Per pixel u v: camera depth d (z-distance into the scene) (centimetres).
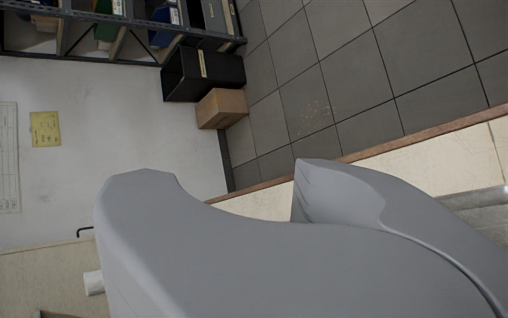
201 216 7.0
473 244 6.3
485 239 6.5
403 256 5.9
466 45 103.6
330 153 158.9
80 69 186.9
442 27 109.6
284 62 181.5
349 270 5.4
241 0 211.8
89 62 191.1
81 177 173.8
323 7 155.0
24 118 162.7
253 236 6.4
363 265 5.6
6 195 149.6
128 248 5.7
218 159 229.4
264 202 55.7
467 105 105.2
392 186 9.3
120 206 7.4
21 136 160.0
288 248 6.0
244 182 221.8
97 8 169.1
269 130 196.4
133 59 209.3
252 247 6.0
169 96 203.8
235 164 229.6
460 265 5.6
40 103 169.2
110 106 193.1
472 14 100.9
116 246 5.8
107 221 6.7
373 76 135.8
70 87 181.1
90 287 100.4
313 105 165.9
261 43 197.6
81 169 174.8
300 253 5.9
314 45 162.4
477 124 28.0
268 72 193.6
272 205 53.9
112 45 188.4
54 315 102.2
